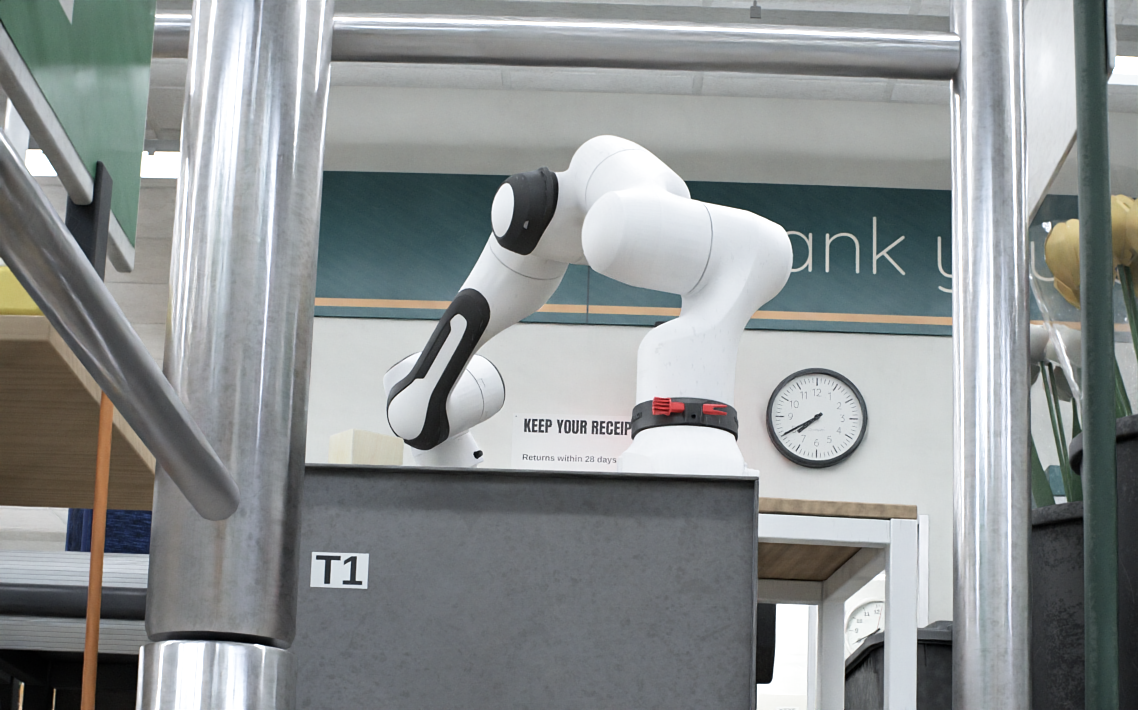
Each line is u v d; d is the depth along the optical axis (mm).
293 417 1371
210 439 1345
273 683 1332
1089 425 1537
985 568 1440
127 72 1028
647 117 7657
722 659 1692
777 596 2889
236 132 1382
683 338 2702
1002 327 1470
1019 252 1485
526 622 1697
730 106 7667
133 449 1865
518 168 7618
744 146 7639
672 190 2848
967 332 1476
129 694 3669
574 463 7418
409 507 1713
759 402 7466
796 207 7583
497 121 7651
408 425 3271
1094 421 1536
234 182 1376
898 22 6416
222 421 1346
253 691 1321
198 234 1375
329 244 7547
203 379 1353
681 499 1716
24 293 1572
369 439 3177
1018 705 1425
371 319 7512
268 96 1389
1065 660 1891
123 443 1844
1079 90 1588
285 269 1377
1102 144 1575
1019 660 1431
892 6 6925
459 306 3190
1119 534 1629
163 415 1116
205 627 1324
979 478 1452
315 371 7477
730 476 1708
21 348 1579
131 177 1047
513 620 1697
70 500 2064
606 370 7483
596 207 2724
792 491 7408
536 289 3181
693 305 2772
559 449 7427
